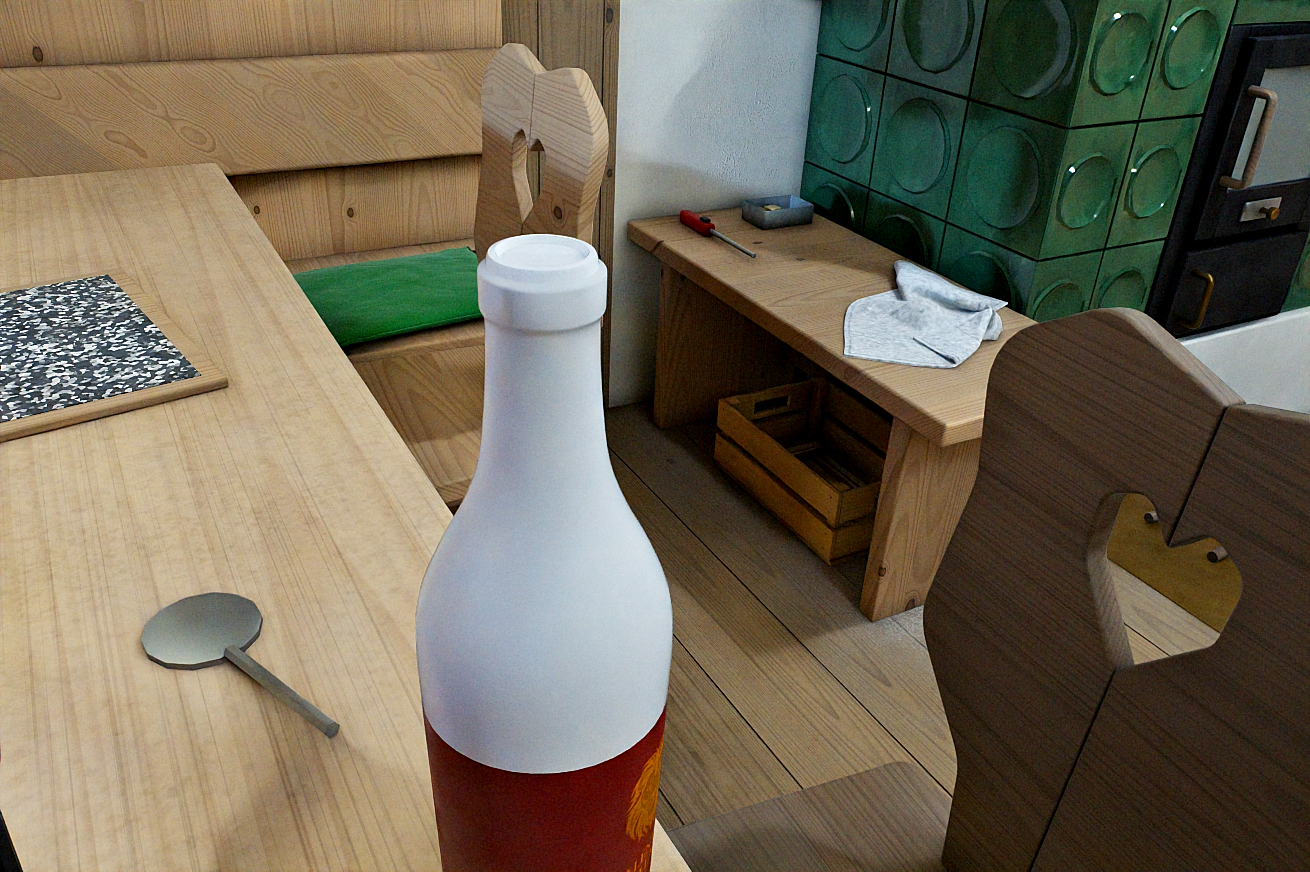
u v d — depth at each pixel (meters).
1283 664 0.571
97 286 0.952
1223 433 0.589
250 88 1.711
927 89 2.009
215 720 0.515
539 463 0.292
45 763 0.487
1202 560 2.014
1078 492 0.681
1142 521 2.124
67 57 1.612
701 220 2.170
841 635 1.778
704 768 1.509
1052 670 0.713
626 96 2.110
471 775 0.326
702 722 1.588
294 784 0.483
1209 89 1.875
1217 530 0.598
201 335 0.893
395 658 0.559
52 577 0.604
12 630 0.564
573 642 0.302
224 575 0.613
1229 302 2.166
